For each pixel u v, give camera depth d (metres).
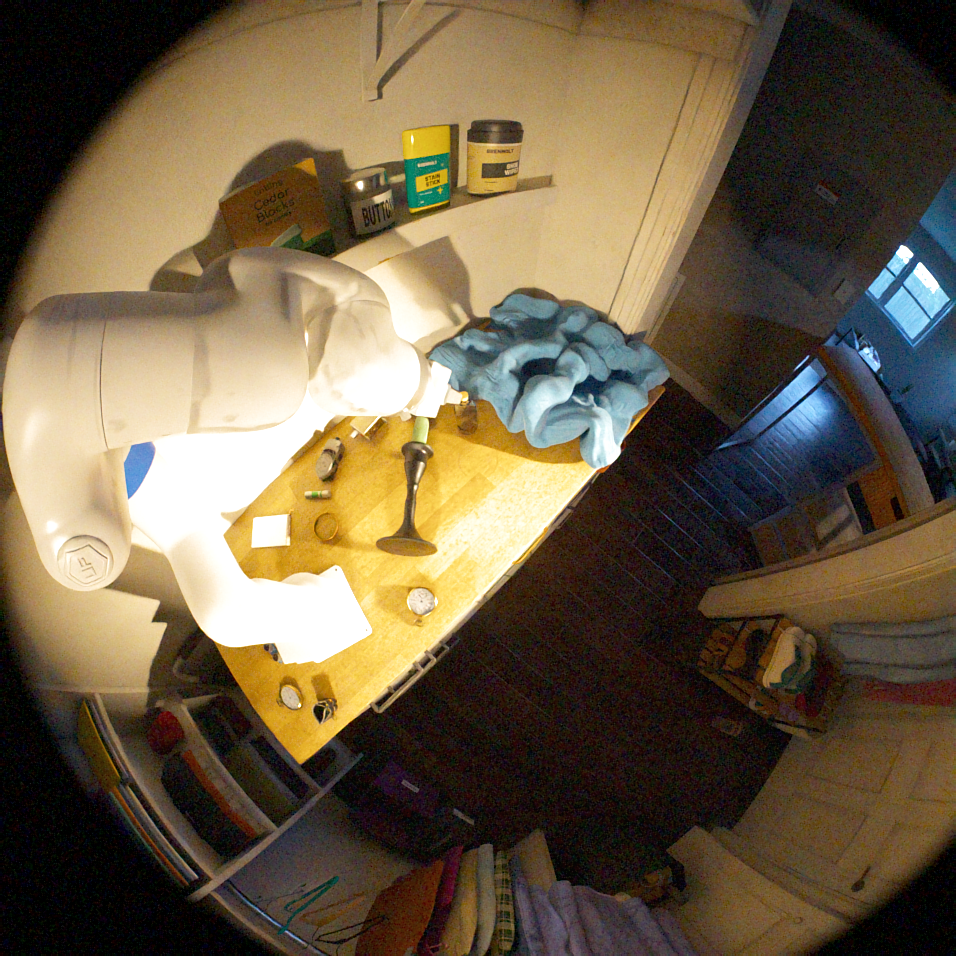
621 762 1.024
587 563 1.444
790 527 1.379
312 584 0.367
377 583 0.453
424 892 0.281
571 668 1.223
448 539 0.502
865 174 0.421
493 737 1.041
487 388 0.576
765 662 0.812
